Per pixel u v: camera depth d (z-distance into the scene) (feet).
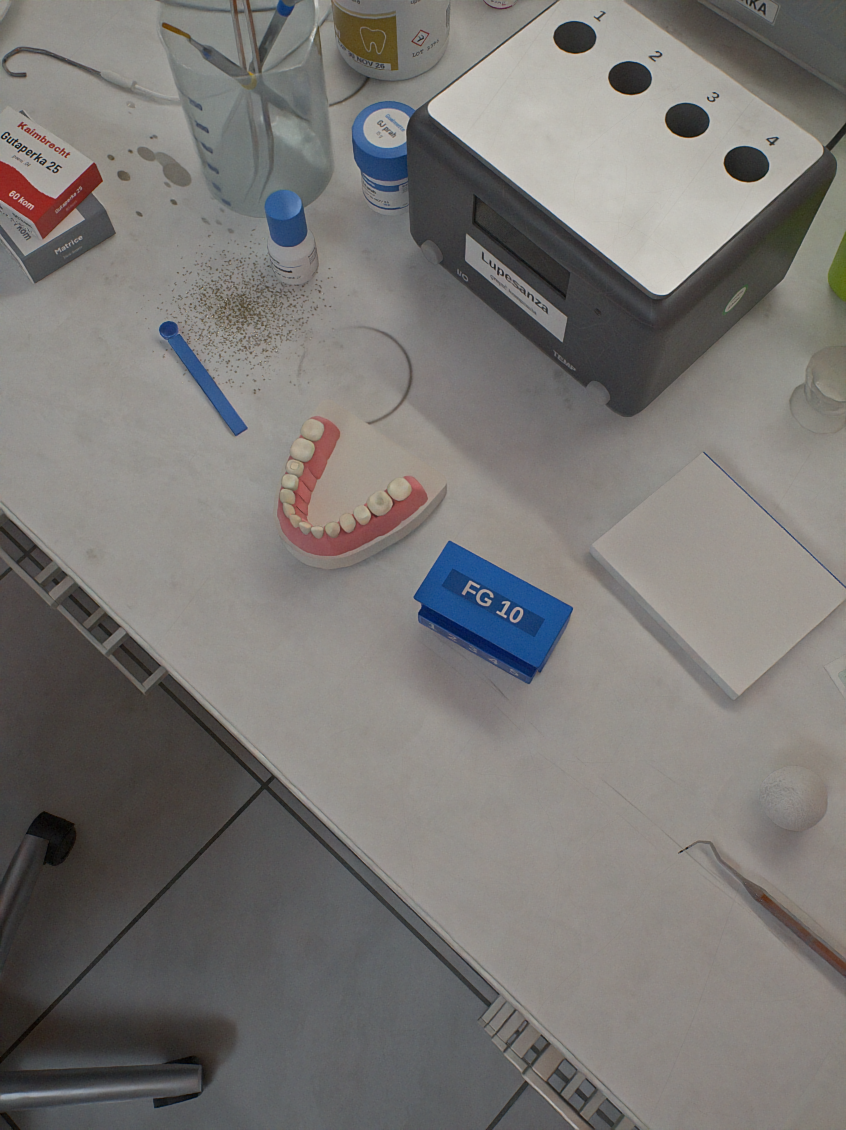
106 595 1.600
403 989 4.099
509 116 1.504
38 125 1.766
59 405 1.711
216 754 4.419
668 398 1.699
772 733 1.515
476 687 1.544
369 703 1.538
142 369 1.732
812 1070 1.366
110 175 1.865
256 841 4.297
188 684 1.553
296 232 1.673
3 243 1.771
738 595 1.554
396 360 1.730
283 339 1.747
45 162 1.738
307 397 1.710
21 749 4.438
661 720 1.523
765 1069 1.367
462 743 1.516
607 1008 1.395
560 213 1.447
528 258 1.530
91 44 1.967
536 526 1.628
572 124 1.498
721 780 1.493
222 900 4.221
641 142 1.486
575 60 1.537
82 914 4.210
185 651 1.568
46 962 4.151
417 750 1.514
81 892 4.239
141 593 1.600
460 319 1.755
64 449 1.684
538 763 1.505
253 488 1.656
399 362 1.729
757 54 1.937
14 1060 4.034
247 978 4.121
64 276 1.795
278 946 4.159
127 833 4.315
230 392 1.715
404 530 1.586
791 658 1.551
